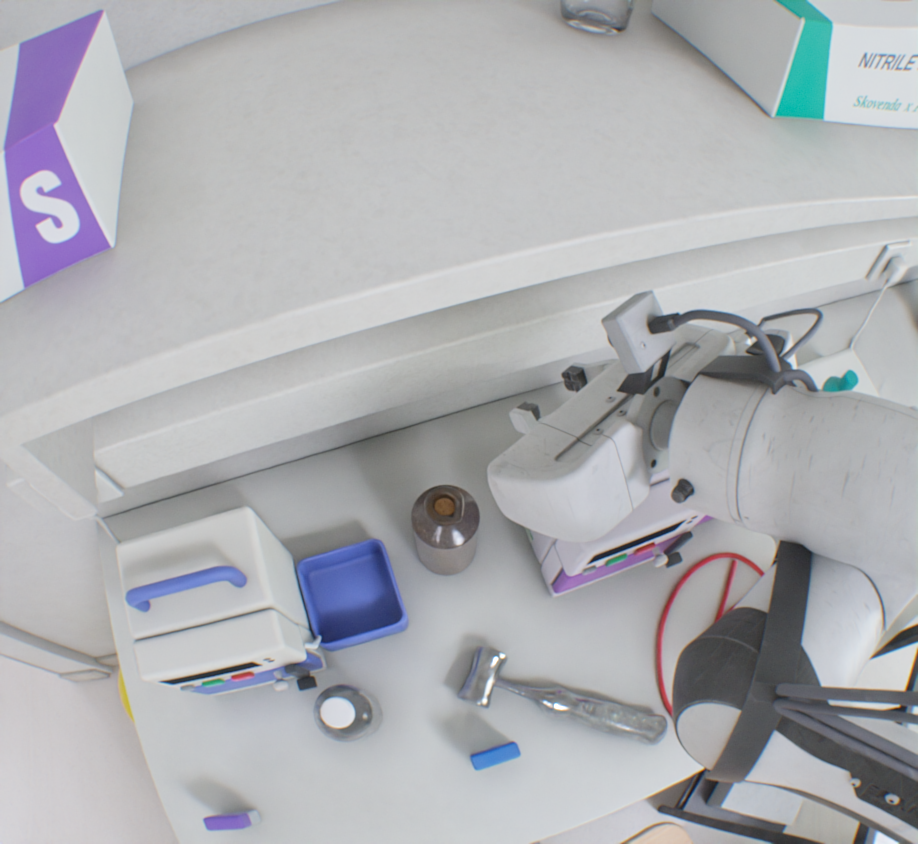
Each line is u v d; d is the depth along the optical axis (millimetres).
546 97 247
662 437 380
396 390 636
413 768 629
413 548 747
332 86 253
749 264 646
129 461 579
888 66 221
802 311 382
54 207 179
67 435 321
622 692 665
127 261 207
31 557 791
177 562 534
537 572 733
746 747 229
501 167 224
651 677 671
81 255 205
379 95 248
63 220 186
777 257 653
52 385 184
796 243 666
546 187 219
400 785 620
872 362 869
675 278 633
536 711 659
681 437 323
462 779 623
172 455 599
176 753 624
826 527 255
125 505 756
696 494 324
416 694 669
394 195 217
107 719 1410
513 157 227
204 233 211
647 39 282
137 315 195
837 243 673
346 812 602
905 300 937
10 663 1448
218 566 495
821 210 230
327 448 805
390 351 591
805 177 231
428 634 701
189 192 222
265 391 573
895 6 213
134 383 194
